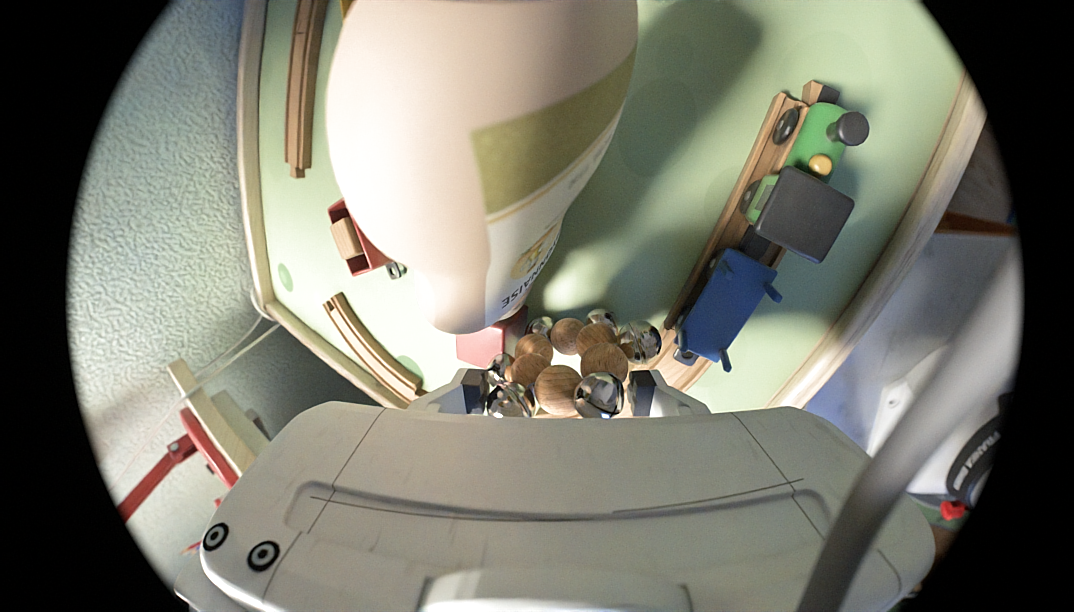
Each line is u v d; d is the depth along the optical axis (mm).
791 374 170
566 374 138
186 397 242
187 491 320
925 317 213
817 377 151
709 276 149
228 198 296
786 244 103
